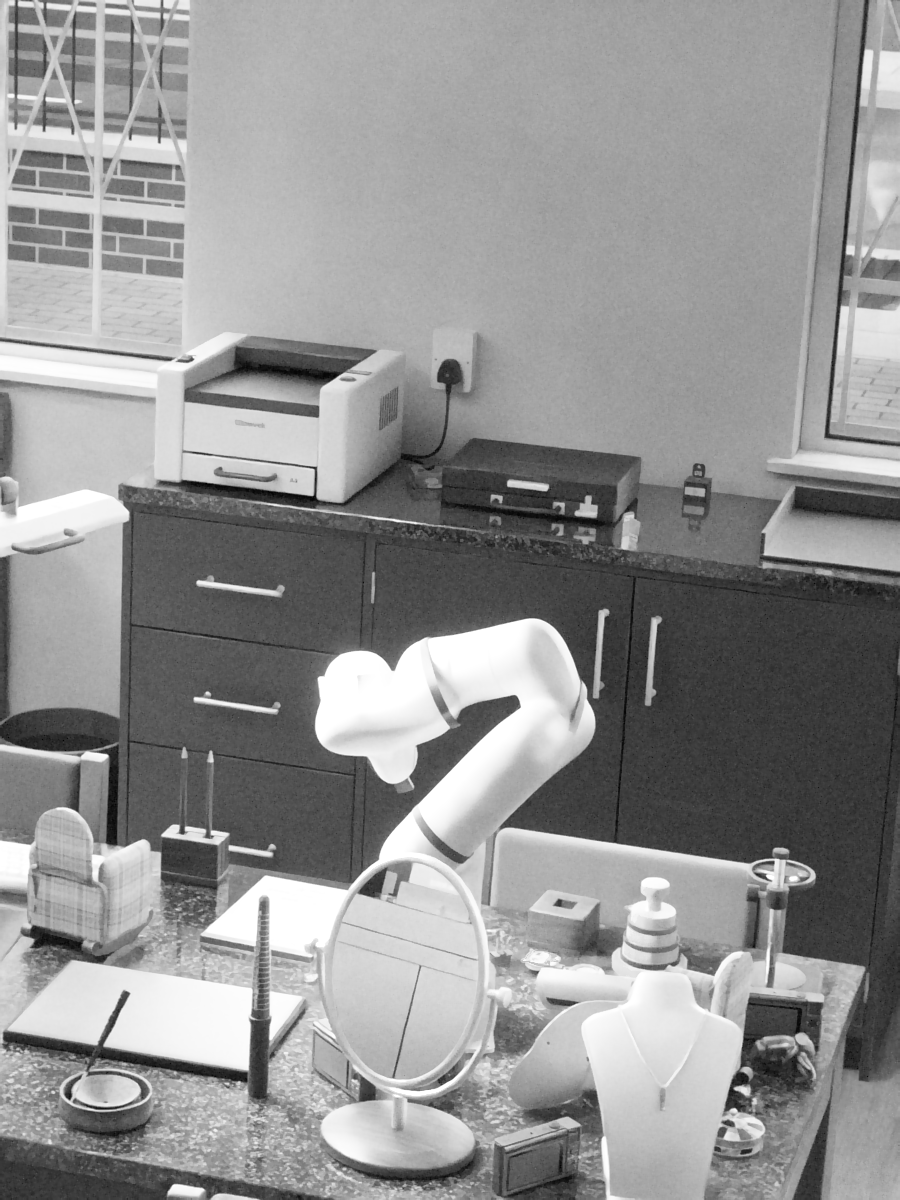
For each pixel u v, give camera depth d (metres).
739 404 5.190
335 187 5.285
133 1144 3.122
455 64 5.159
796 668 4.837
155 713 5.193
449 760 5.059
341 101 5.236
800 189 5.052
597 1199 3.060
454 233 5.247
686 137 5.082
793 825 4.916
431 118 5.199
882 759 4.840
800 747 4.874
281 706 5.119
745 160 5.064
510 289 5.248
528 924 3.655
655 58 5.058
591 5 5.063
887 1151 4.776
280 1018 3.399
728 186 5.085
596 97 5.106
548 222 5.193
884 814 4.873
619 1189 3.042
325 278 5.339
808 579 4.775
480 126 5.178
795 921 4.965
